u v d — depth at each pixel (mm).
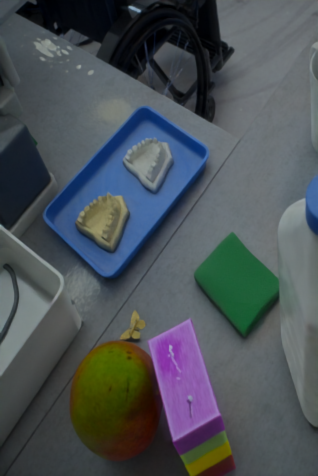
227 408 581
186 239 705
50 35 981
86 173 768
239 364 606
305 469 540
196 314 645
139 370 482
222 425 449
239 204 725
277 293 635
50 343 602
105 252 706
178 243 703
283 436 559
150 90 867
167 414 439
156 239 711
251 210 717
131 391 472
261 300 626
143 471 558
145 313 654
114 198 737
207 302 652
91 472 563
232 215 717
